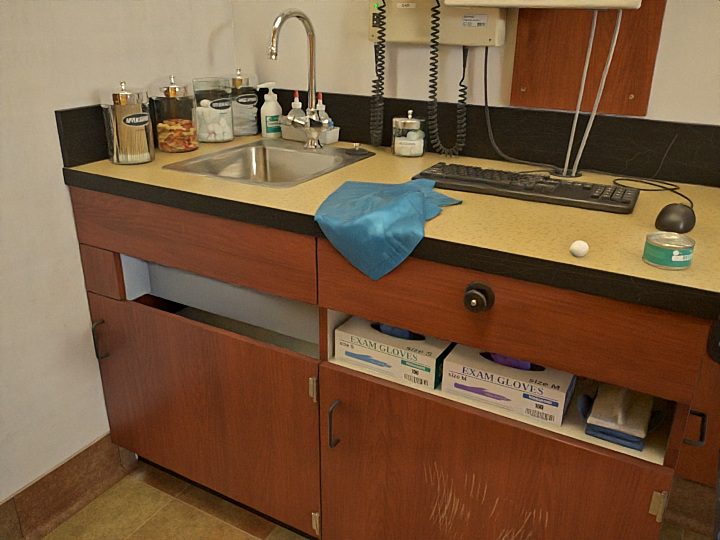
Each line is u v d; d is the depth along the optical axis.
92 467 1.726
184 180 1.375
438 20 1.461
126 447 1.735
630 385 0.968
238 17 1.850
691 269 0.933
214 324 1.739
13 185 1.377
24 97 1.360
